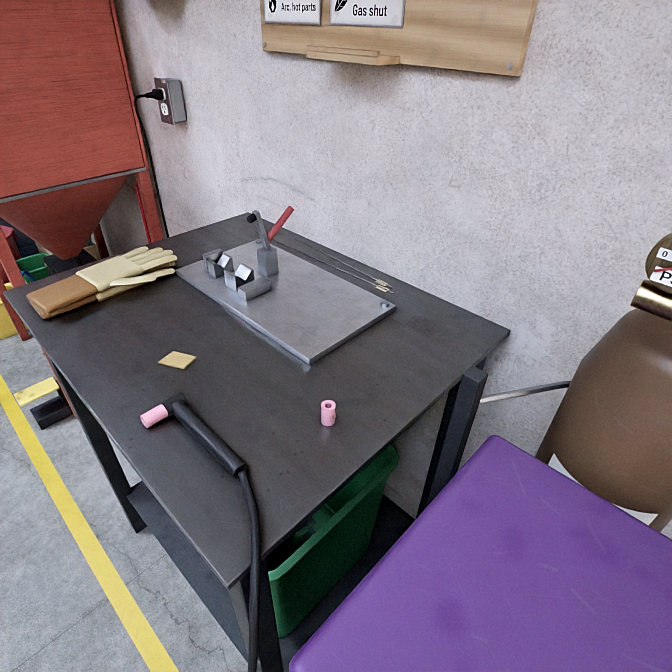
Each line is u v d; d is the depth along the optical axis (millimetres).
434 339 731
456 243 786
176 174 1413
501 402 867
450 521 426
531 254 696
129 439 549
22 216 1334
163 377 643
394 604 364
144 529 1337
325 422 571
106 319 759
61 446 1582
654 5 469
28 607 1145
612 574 385
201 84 1116
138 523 1308
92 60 1215
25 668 1033
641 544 408
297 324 738
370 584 377
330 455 536
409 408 603
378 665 328
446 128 707
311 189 994
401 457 1193
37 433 1627
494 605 364
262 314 760
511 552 402
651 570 388
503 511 436
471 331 752
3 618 1120
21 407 1732
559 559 396
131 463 521
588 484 523
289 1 786
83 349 691
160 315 772
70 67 1185
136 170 1442
